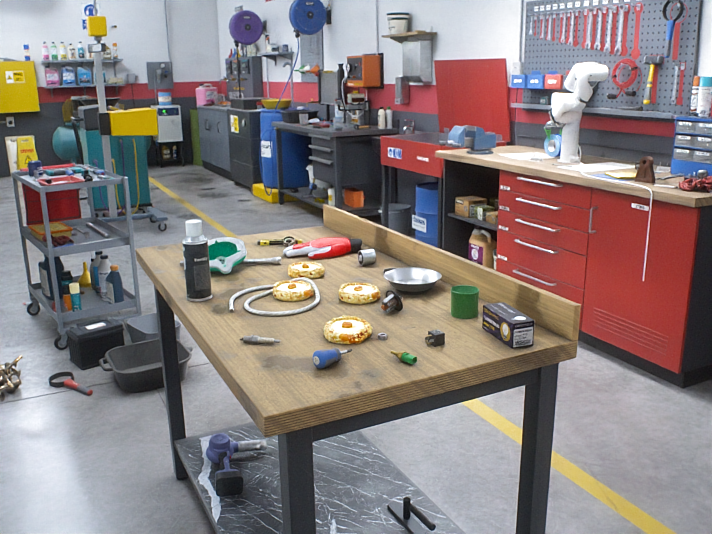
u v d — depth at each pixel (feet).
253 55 30.740
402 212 19.549
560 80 13.597
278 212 23.551
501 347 4.664
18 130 32.974
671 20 11.419
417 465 8.365
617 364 11.128
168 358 7.657
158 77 35.146
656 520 7.218
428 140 18.341
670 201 9.606
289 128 22.687
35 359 11.585
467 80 16.819
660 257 10.055
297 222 21.952
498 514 7.399
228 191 27.858
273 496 6.825
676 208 9.685
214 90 35.456
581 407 9.731
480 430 9.161
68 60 32.474
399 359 4.462
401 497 6.787
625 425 9.206
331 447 7.720
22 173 13.074
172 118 34.831
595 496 7.670
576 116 12.618
